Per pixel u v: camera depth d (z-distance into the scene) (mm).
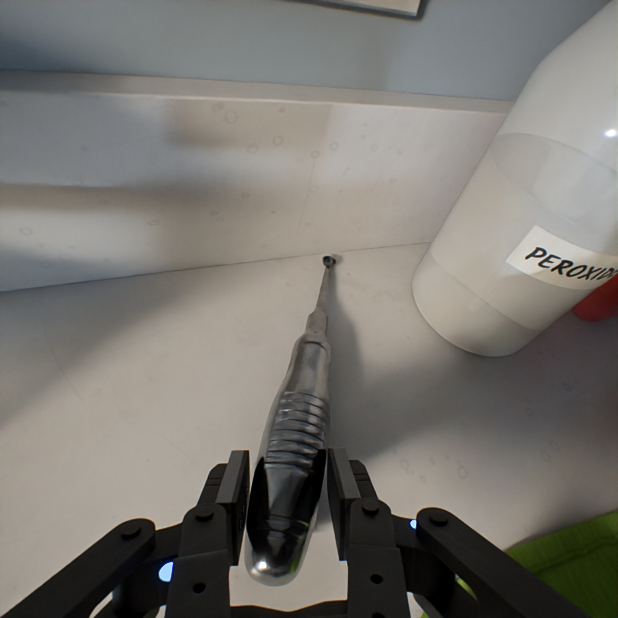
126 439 155
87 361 172
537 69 144
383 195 222
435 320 218
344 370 197
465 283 190
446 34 172
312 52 159
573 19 187
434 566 94
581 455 194
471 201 178
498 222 163
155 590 91
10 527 130
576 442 198
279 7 142
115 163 152
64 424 154
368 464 169
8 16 118
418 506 162
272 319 208
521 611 71
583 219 139
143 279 207
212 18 137
